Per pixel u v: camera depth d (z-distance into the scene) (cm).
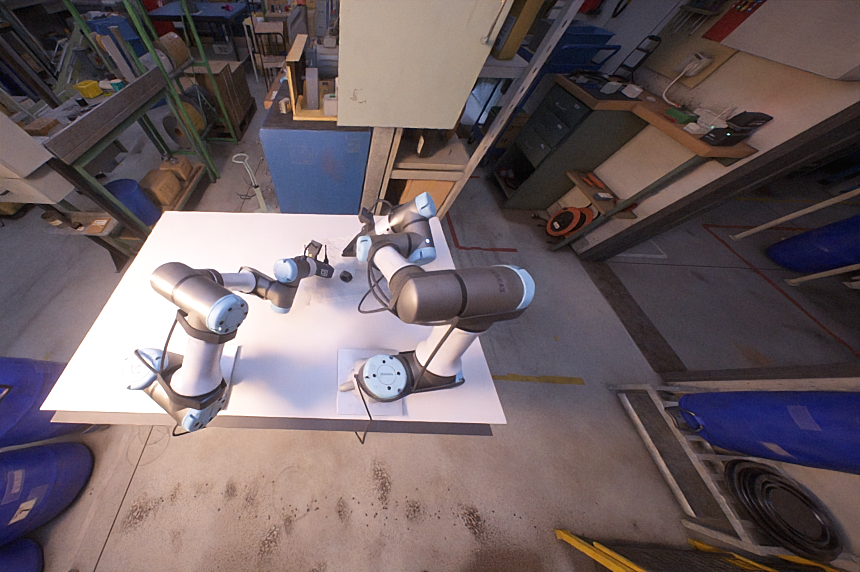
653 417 122.6
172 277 32.1
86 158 115.2
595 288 167.2
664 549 87.5
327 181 112.3
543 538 98.1
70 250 184.3
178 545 96.4
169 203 180.3
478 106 340.8
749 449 90.0
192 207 213.6
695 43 127.1
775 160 102.8
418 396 56.1
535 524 100.4
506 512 102.4
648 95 142.1
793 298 163.5
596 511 102.7
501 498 104.9
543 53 67.1
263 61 327.3
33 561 89.9
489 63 74.1
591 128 149.0
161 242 83.2
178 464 111.0
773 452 84.8
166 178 175.2
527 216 209.3
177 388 35.1
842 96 89.4
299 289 72.6
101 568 92.8
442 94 61.9
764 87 106.2
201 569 92.8
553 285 168.5
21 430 82.7
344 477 108.7
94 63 274.6
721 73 118.5
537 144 177.9
